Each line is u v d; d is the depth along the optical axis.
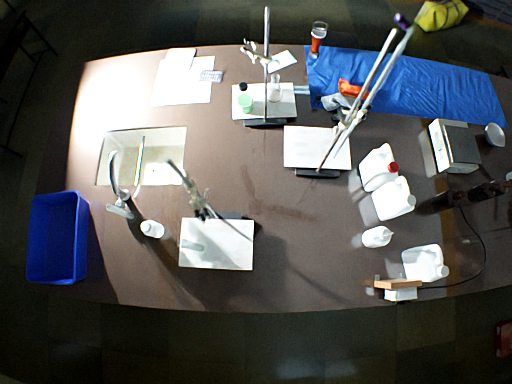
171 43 2.457
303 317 1.809
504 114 1.247
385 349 1.734
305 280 1.019
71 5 2.766
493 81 1.313
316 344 1.756
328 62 1.292
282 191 1.111
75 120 1.210
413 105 1.233
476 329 1.741
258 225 1.074
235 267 1.003
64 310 1.781
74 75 1.295
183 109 1.214
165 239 1.057
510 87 1.310
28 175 2.085
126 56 1.317
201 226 1.043
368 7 2.646
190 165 1.140
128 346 1.731
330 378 1.687
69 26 2.629
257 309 0.990
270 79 1.258
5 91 2.385
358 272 1.025
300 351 1.744
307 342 1.761
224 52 1.308
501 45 2.622
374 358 1.719
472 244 1.048
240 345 1.755
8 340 1.673
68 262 1.020
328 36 1.700
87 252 1.037
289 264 1.035
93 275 1.012
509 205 1.097
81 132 1.190
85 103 1.237
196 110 1.211
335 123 1.196
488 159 1.163
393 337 1.757
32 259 0.944
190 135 1.177
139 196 1.103
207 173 1.130
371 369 1.697
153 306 0.987
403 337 1.754
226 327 1.789
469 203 1.100
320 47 1.319
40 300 1.791
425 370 1.675
